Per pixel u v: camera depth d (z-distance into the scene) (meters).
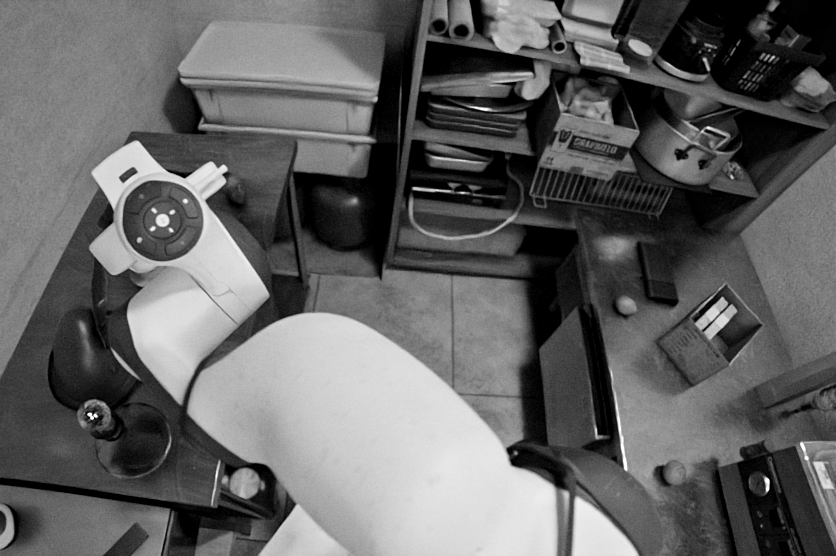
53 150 1.056
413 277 2.252
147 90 1.493
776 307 1.634
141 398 0.874
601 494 0.225
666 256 1.576
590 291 1.509
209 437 0.274
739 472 1.084
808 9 1.414
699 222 2.050
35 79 0.957
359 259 2.263
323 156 1.764
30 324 0.917
